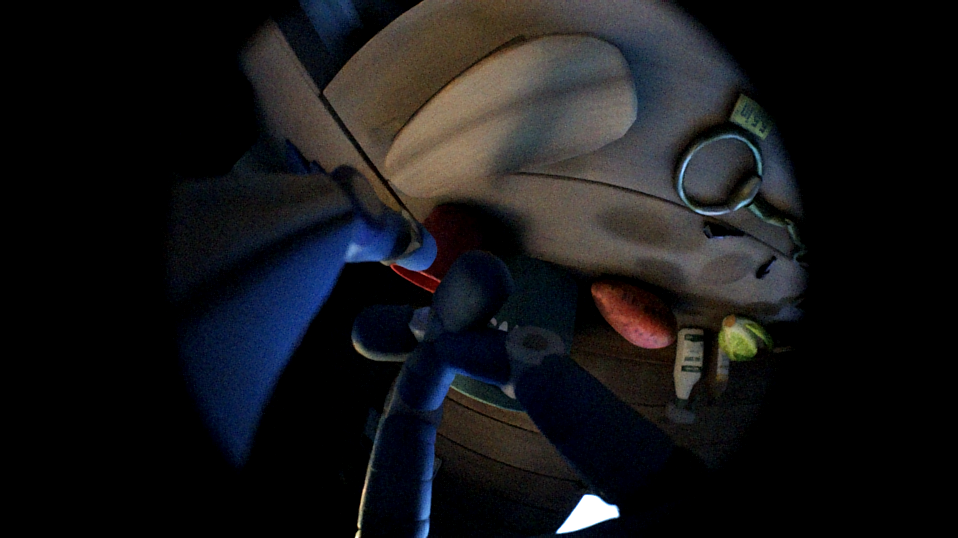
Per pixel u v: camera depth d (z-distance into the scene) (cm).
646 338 16.9
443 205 21.7
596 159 9.8
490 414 39.4
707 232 7.4
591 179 11.4
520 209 18.1
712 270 10.0
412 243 6.0
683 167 5.7
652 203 9.9
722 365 13.9
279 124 11.9
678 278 14.6
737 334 9.1
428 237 7.5
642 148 7.1
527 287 23.6
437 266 16.9
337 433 40.7
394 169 11.4
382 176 21.6
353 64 6.3
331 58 6.8
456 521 18.2
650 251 14.1
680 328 25.8
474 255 5.1
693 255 10.7
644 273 17.6
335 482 25.5
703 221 7.5
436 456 33.9
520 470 27.8
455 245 18.7
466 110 6.2
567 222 16.9
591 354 40.3
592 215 14.6
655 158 7.0
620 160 8.8
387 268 76.0
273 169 28.1
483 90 5.1
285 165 24.1
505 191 16.6
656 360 30.4
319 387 54.0
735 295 9.0
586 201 13.5
